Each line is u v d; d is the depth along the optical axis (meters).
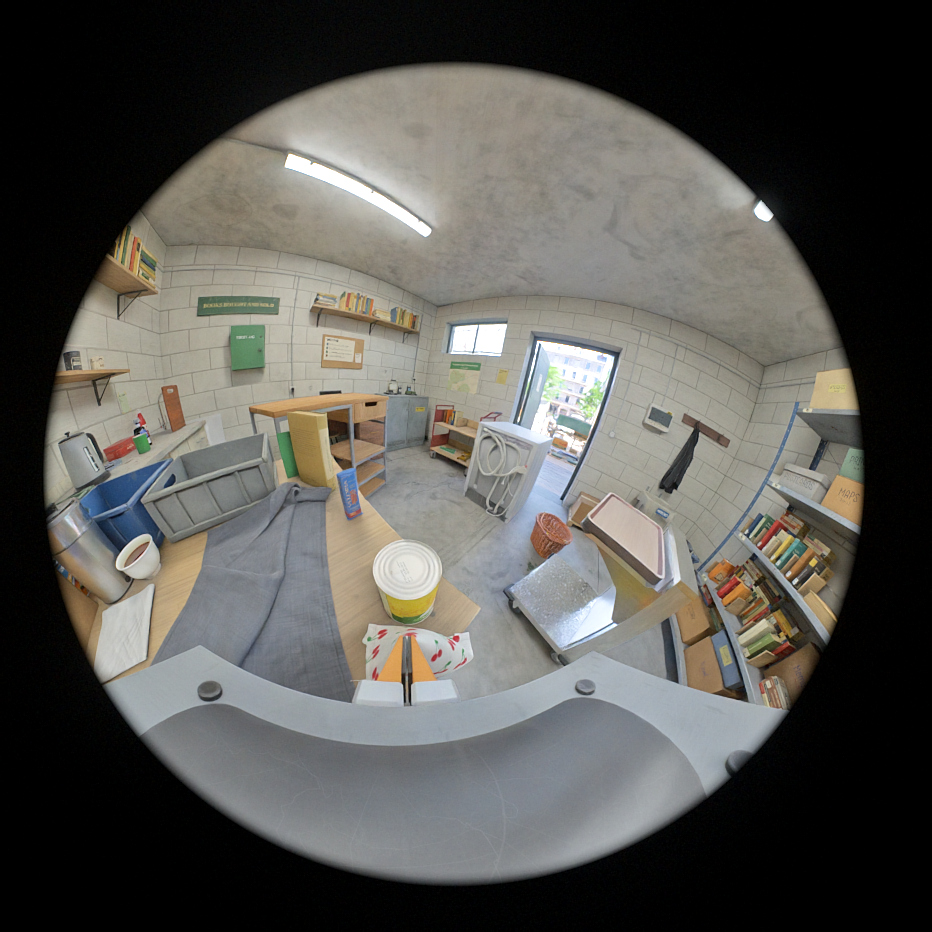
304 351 1.406
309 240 0.555
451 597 0.231
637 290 0.653
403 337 2.307
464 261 1.142
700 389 0.701
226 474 0.189
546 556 1.296
